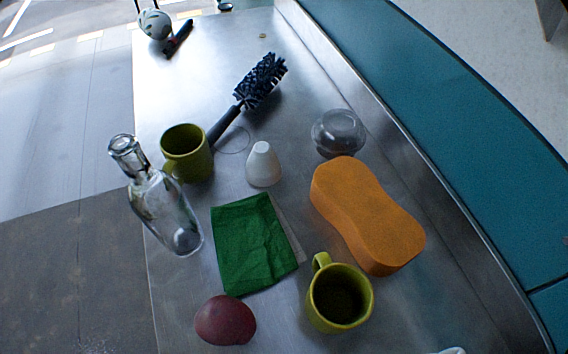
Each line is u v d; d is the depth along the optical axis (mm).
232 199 560
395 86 551
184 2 2913
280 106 713
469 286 466
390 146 598
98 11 2869
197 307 447
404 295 459
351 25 632
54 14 2912
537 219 337
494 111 362
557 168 296
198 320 383
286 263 474
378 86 605
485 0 321
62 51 2420
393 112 581
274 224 517
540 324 343
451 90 424
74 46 2460
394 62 533
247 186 577
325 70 790
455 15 373
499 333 419
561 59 255
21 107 1987
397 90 549
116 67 2240
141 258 1352
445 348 411
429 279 474
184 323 432
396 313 444
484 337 417
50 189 1569
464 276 476
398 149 574
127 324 1180
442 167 490
